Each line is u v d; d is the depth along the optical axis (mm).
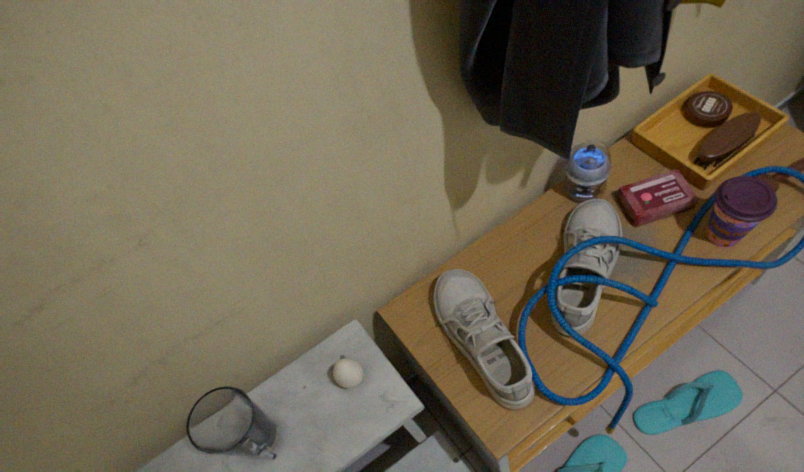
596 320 881
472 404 842
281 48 511
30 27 384
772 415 1198
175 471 814
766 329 1291
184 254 617
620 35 515
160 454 831
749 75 1269
